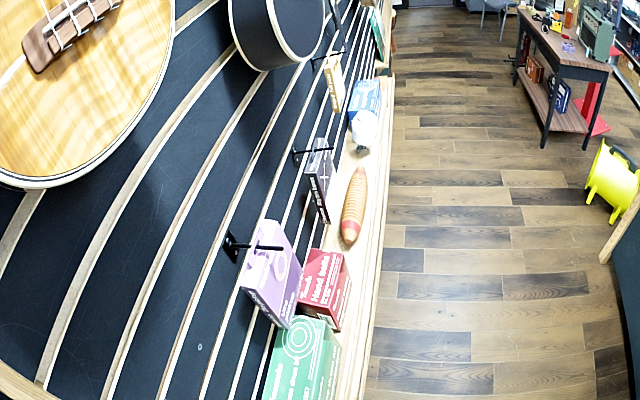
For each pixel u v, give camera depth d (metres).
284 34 0.332
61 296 0.150
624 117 1.743
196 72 0.321
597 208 1.410
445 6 4.299
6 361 0.083
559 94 1.769
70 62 0.095
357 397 0.719
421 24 3.944
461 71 2.874
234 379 0.409
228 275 0.394
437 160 2.171
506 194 1.783
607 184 1.224
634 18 1.490
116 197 0.217
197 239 0.333
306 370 0.441
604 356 0.882
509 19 3.553
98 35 0.110
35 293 0.125
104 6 0.104
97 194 0.195
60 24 0.081
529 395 1.004
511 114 2.252
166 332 0.270
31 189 0.084
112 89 0.124
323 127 0.808
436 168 2.124
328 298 0.560
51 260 0.144
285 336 0.489
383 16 2.461
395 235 1.873
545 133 1.811
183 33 0.291
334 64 0.697
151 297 0.255
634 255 0.842
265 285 0.373
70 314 0.157
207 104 0.347
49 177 0.088
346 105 1.069
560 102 1.778
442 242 1.734
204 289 0.341
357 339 0.610
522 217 1.633
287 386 0.430
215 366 0.349
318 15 0.447
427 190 2.022
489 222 1.703
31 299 0.120
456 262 1.620
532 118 2.145
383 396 1.285
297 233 0.667
